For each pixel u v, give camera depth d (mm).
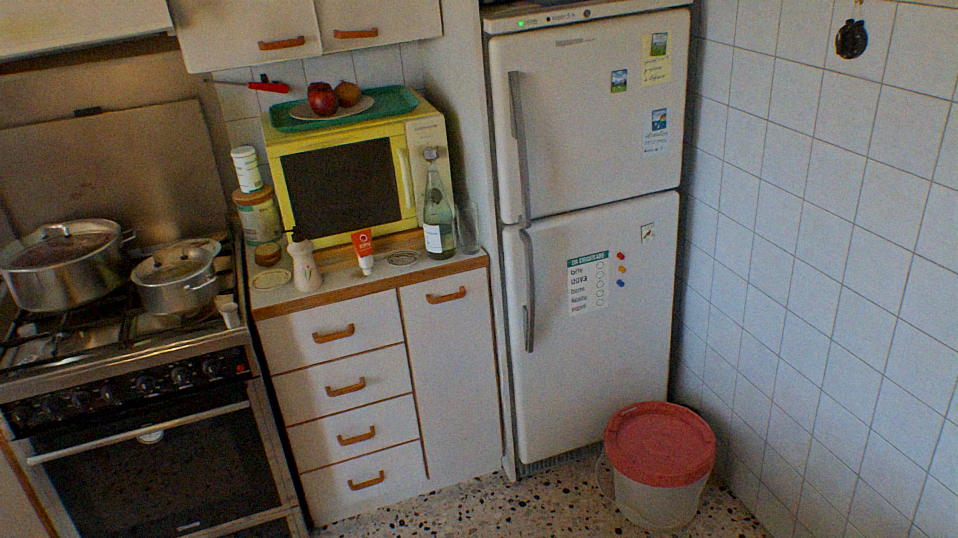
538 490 2271
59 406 1652
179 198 2077
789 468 1887
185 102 1967
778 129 1629
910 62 1265
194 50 1665
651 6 1691
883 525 1597
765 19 1588
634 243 1987
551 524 2147
